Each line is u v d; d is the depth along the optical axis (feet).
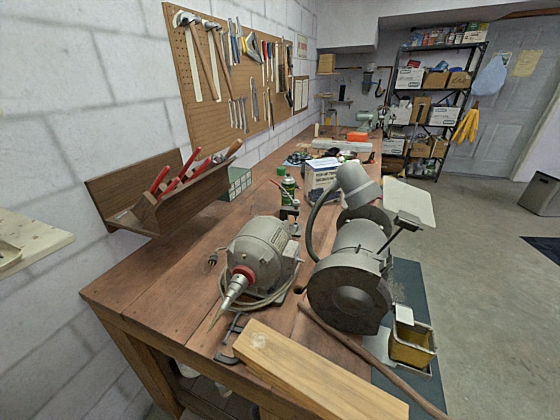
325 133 8.440
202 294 2.348
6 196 1.827
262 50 4.941
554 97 9.537
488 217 8.574
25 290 2.042
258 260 1.993
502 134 10.838
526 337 4.736
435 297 5.622
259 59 4.772
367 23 7.761
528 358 4.394
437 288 5.851
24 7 1.736
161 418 3.757
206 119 3.702
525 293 5.656
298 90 7.660
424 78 9.597
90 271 2.530
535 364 4.302
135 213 2.257
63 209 2.196
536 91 9.751
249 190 4.435
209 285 2.447
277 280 2.367
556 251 6.898
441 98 10.857
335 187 2.097
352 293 1.633
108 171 2.517
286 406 1.626
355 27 7.936
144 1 2.546
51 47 1.914
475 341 4.692
